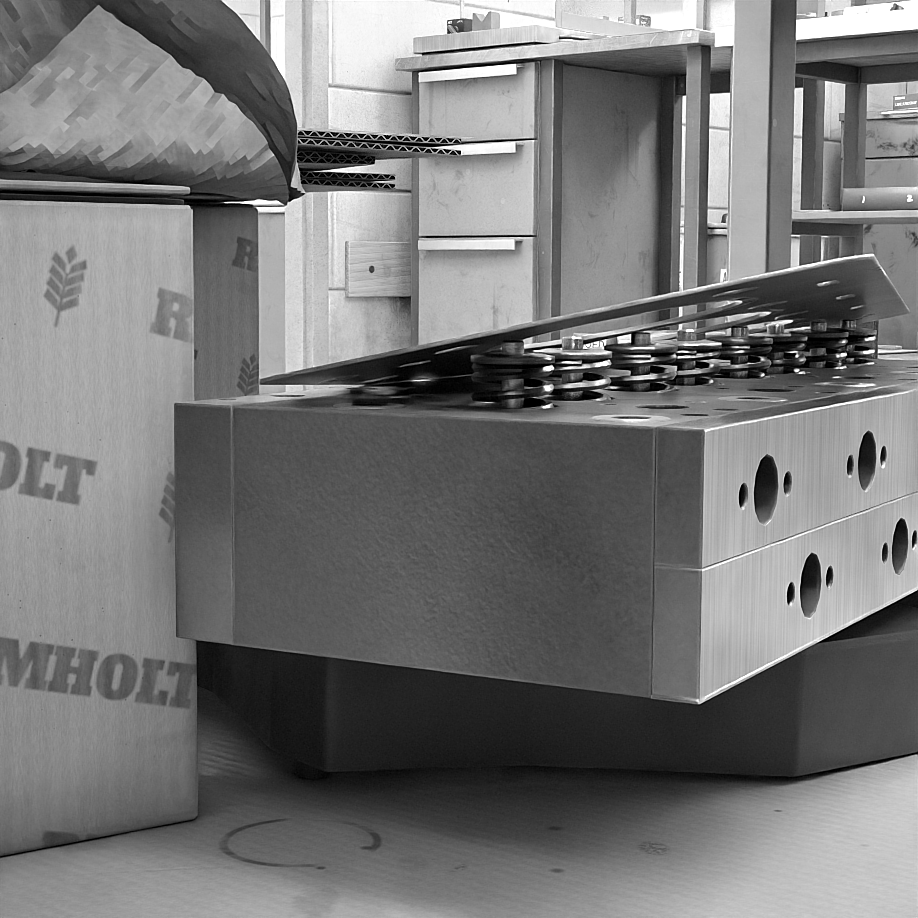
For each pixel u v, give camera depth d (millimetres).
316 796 774
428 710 778
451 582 615
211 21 765
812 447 656
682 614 575
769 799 774
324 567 639
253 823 736
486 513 606
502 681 786
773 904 645
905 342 6205
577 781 799
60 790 701
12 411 678
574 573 592
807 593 674
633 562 582
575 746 793
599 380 692
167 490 718
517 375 646
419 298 4747
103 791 712
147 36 774
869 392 746
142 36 739
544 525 596
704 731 793
